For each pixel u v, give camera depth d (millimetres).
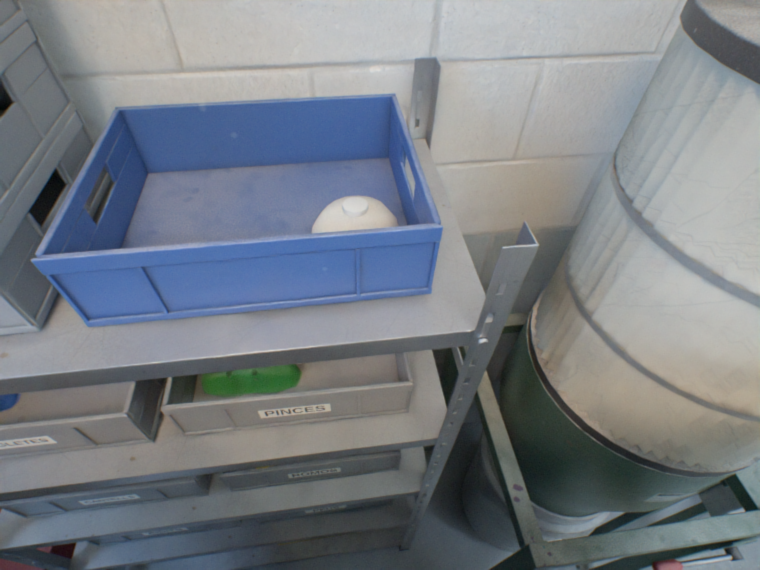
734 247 433
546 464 879
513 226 1014
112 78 655
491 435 960
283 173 673
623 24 694
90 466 711
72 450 713
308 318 504
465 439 1891
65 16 585
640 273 541
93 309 463
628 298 561
